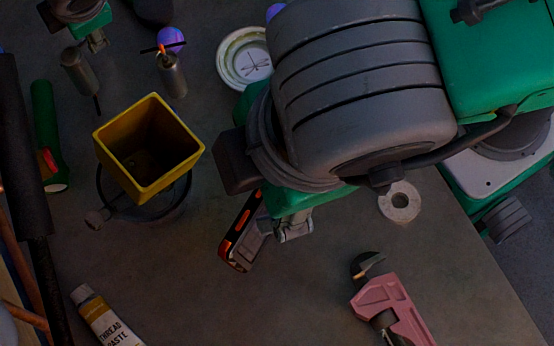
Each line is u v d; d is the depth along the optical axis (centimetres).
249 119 43.0
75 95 104.1
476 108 34.1
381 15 32.9
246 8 107.3
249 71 103.3
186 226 97.8
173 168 83.3
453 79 33.6
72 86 104.6
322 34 33.2
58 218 98.7
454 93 33.6
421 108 32.4
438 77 33.9
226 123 102.0
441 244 95.8
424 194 97.9
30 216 46.0
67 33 107.2
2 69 46.7
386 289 92.1
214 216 98.0
